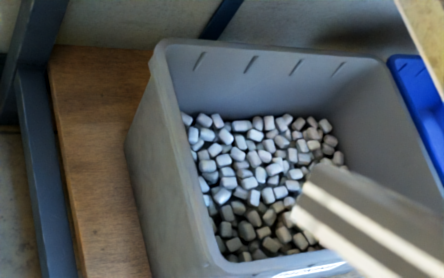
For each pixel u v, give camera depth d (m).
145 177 0.816
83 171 0.852
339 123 1.018
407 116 0.905
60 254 0.797
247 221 0.860
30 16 0.819
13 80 0.939
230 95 0.898
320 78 0.938
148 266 0.826
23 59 0.899
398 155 0.913
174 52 0.766
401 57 1.069
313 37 1.242
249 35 1.168
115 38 1.058
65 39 1.021
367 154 0.965
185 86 0.840
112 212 0.841
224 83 0.864
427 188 0.869
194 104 0.888
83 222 0.813
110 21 1.012
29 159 0.856
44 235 0.800
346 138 1.004
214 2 1.045
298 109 1.003
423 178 0.875
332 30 1.238
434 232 0.100
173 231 0.734
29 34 0.852
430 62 0.340
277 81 0.905
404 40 1.364
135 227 0.846
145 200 0.822
